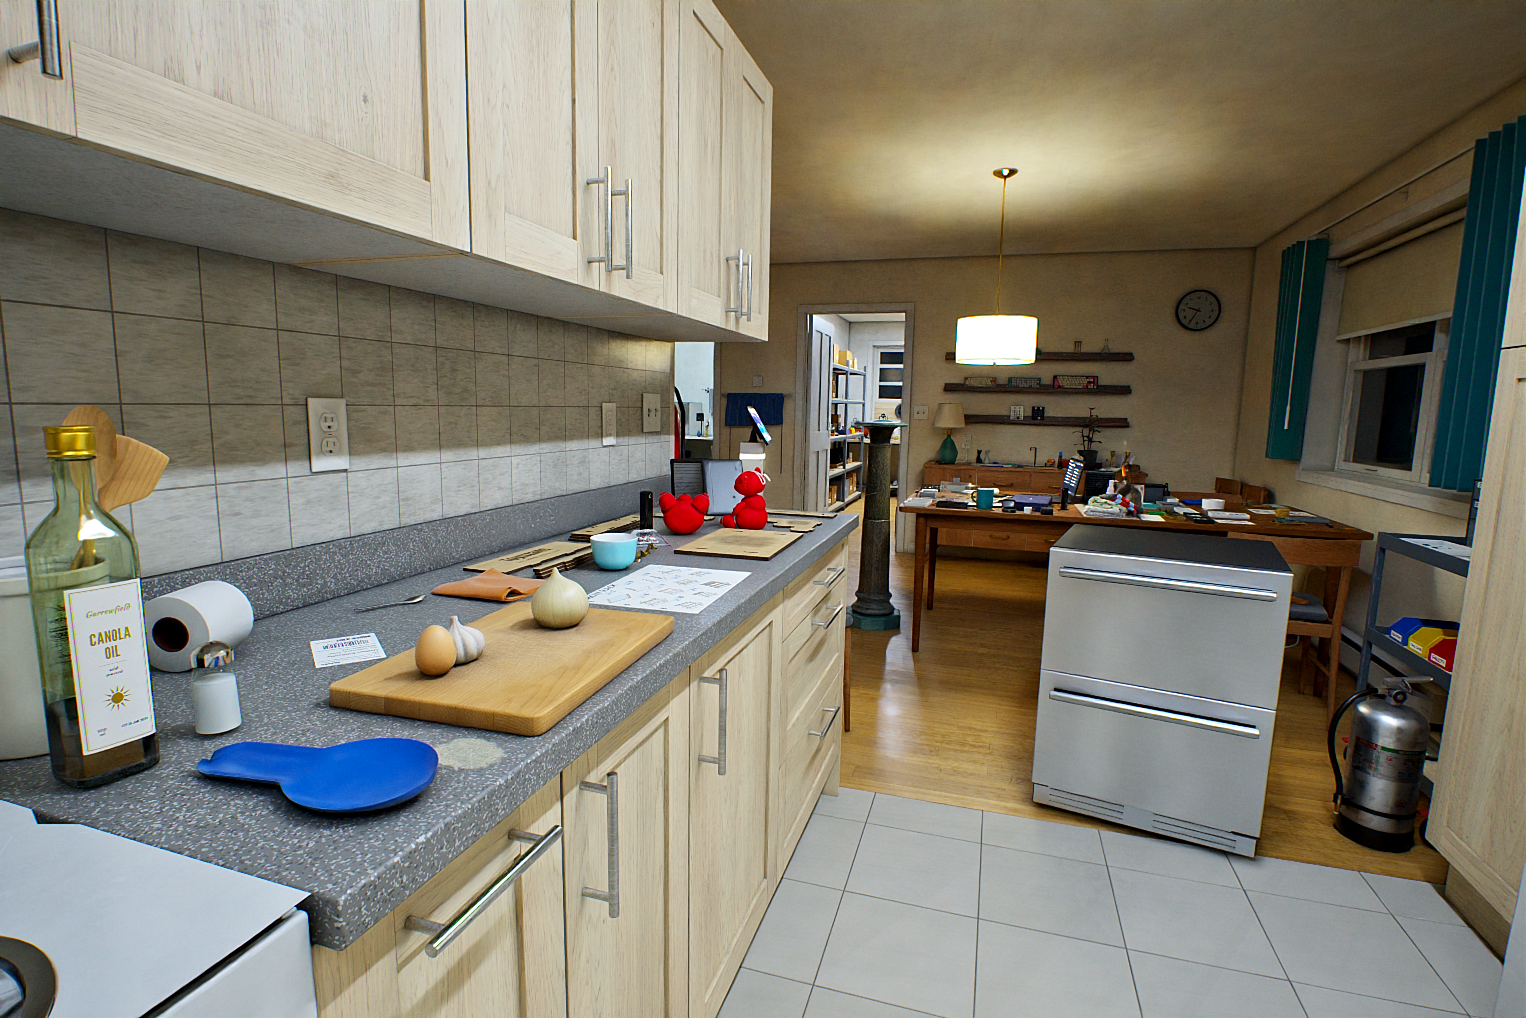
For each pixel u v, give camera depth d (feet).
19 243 2.524
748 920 4.797
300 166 2.397
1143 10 7.294
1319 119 9.827
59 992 1.237
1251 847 6.621
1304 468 14.090
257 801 1.892
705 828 3.913
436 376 4.510
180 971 1.297
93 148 1.892
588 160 4.045
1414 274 11.083
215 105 2.121
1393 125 9.928
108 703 1.927
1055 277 18.840
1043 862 6.627
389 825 1.803
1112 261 18.402
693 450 37.996
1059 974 5.291
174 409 3.062
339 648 3.071
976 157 11.764
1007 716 9.814
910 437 20.449
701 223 5.657
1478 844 5.535
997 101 9.593
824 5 7.372
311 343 3.668
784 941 5.587
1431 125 9.872
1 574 2.236
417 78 2.879
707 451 37.773
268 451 3.483
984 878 6.388
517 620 3.286
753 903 4.925
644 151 4.710
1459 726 5.831
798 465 21.463
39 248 2.580
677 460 7.192
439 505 4.604
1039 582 17.565
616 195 4.263
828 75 8.954
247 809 1.853
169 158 2.013
